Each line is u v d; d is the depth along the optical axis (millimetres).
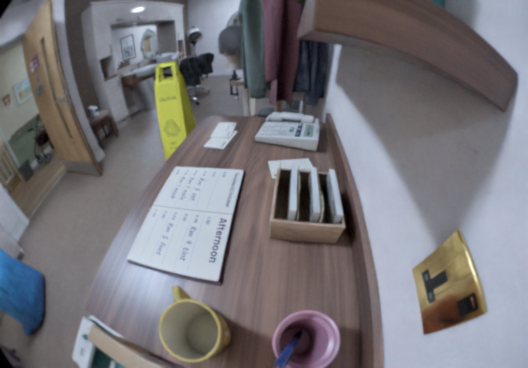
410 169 217
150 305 245
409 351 123
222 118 781
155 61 3083
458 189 125
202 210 402
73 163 1454
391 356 148
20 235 721
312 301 279
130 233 349
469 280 83
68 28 847
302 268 326
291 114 689
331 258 341
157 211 390
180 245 334
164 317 171
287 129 640
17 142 1128
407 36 59
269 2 522
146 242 328
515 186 56
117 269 280
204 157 566
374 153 338
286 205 430
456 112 123
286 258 341
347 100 519
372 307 222
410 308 157
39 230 890
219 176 486
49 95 815
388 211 268
